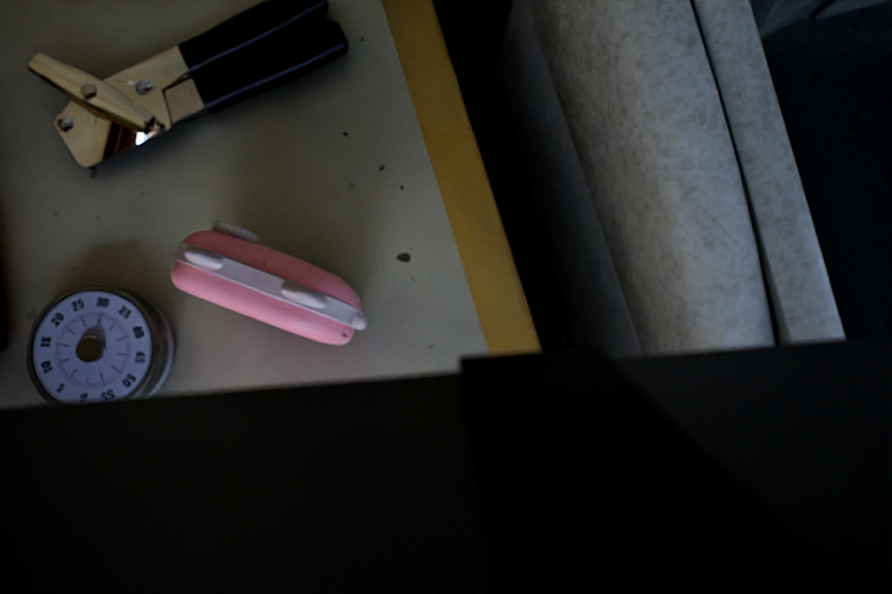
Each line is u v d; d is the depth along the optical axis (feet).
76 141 1.199
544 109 1.593
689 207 1.041
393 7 1.280
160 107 1.205
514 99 1.846
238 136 1.247
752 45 1.029
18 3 1.267
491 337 1.211
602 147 1.271
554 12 1.312
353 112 1.257
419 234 1.233
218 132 1.246
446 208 1.238
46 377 1.110
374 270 1.223
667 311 1.189
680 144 1.030
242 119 1.251
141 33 1.266
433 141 1.251
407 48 1.271
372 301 1.216
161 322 1.159
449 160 1.247
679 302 1.126
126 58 1.259
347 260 1.224
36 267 1.208
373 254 1.226
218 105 1.215
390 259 1.226
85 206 1.224
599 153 1.297
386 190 1.241
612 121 1.185
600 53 1.147
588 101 1.273
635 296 1.331
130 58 1.260
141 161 1.236
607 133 1.225
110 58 1.259
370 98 1.262
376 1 1.285
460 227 1.232
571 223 1.650
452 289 1.222
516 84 1.778
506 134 2.070
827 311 1.034
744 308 1.051
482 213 1.237
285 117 1.253
